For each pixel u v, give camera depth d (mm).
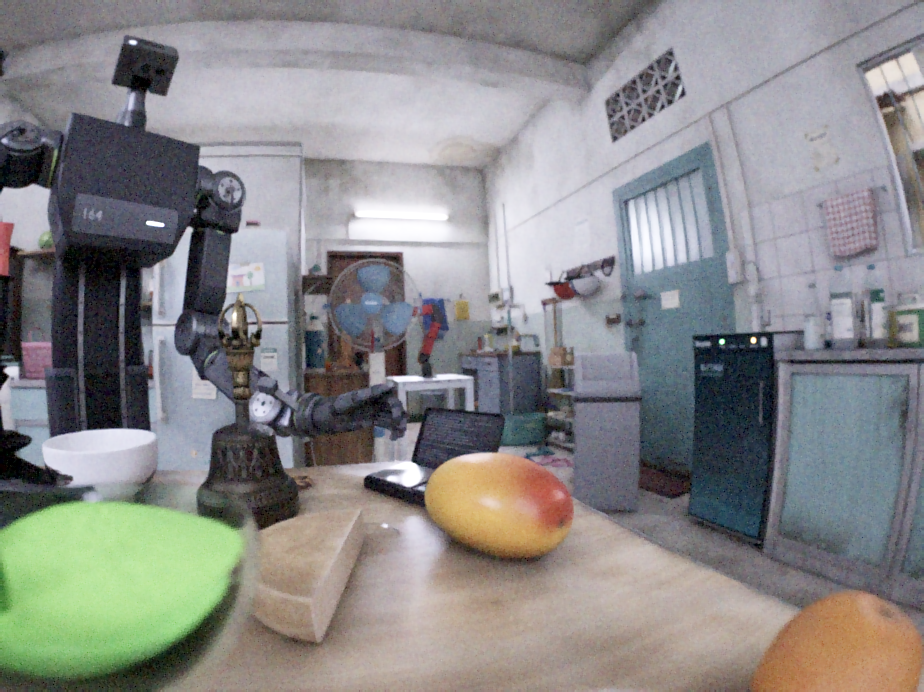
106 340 749
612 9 2280
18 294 1796
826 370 1010
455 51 2742
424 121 4067
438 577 254
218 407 1491
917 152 1628
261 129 4029
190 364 1476
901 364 725
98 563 90
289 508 353
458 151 4777
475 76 2887
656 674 135
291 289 1870
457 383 2337
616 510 1944
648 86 2442
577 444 2023
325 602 200
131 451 336
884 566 661
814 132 1290
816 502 995
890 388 763
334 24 2555
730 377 1465
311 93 3461
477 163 5117
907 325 752
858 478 845
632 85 2520
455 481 284
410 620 206
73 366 691
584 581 229
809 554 974
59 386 663
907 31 614
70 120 533
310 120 3942
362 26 2598
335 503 400
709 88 1869
